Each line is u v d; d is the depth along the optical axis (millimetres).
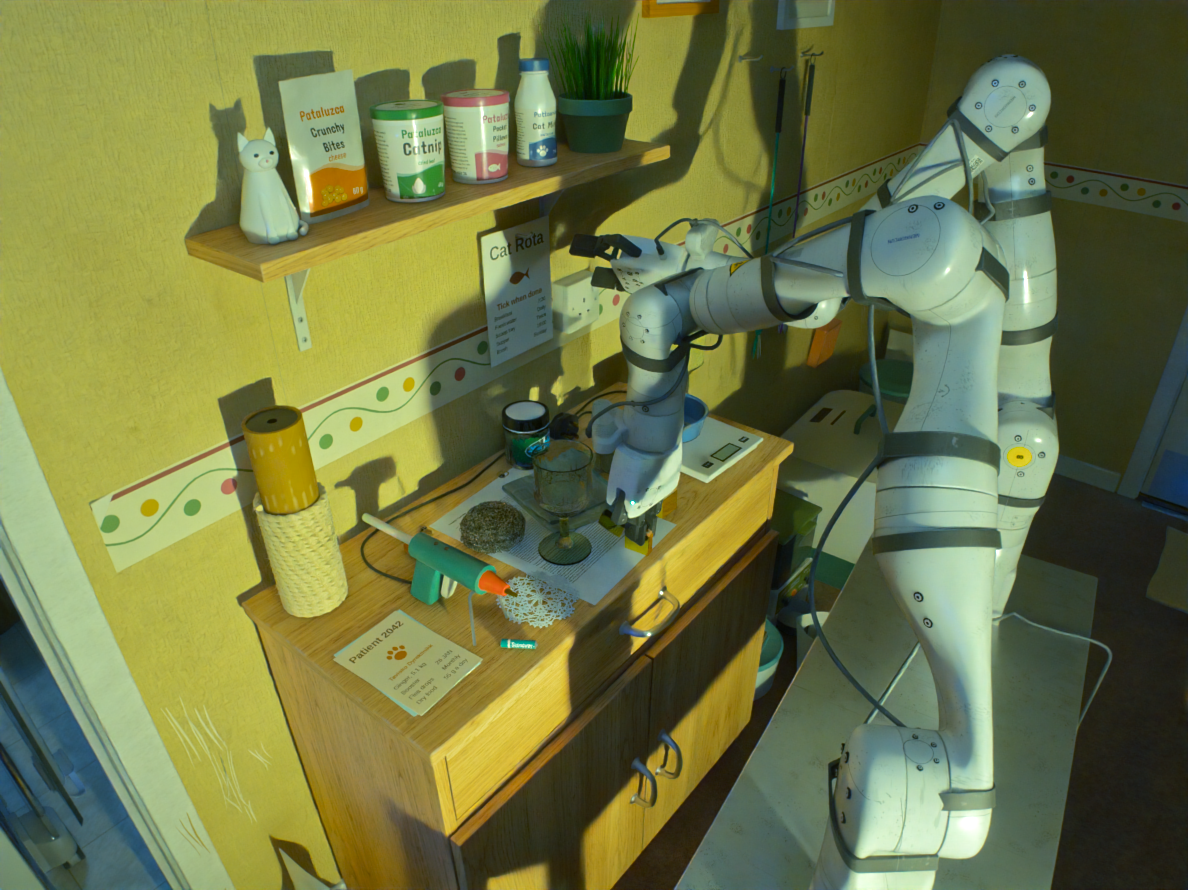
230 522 1017
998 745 955
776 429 2365
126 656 957
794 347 2268
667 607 1233
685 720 1409
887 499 614
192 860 1126
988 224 916
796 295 717
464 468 1341
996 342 637
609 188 1391
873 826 552
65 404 807
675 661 1277
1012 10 2206
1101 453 2569
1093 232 2320
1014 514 1028
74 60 705
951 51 2361
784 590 2002
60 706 1870
